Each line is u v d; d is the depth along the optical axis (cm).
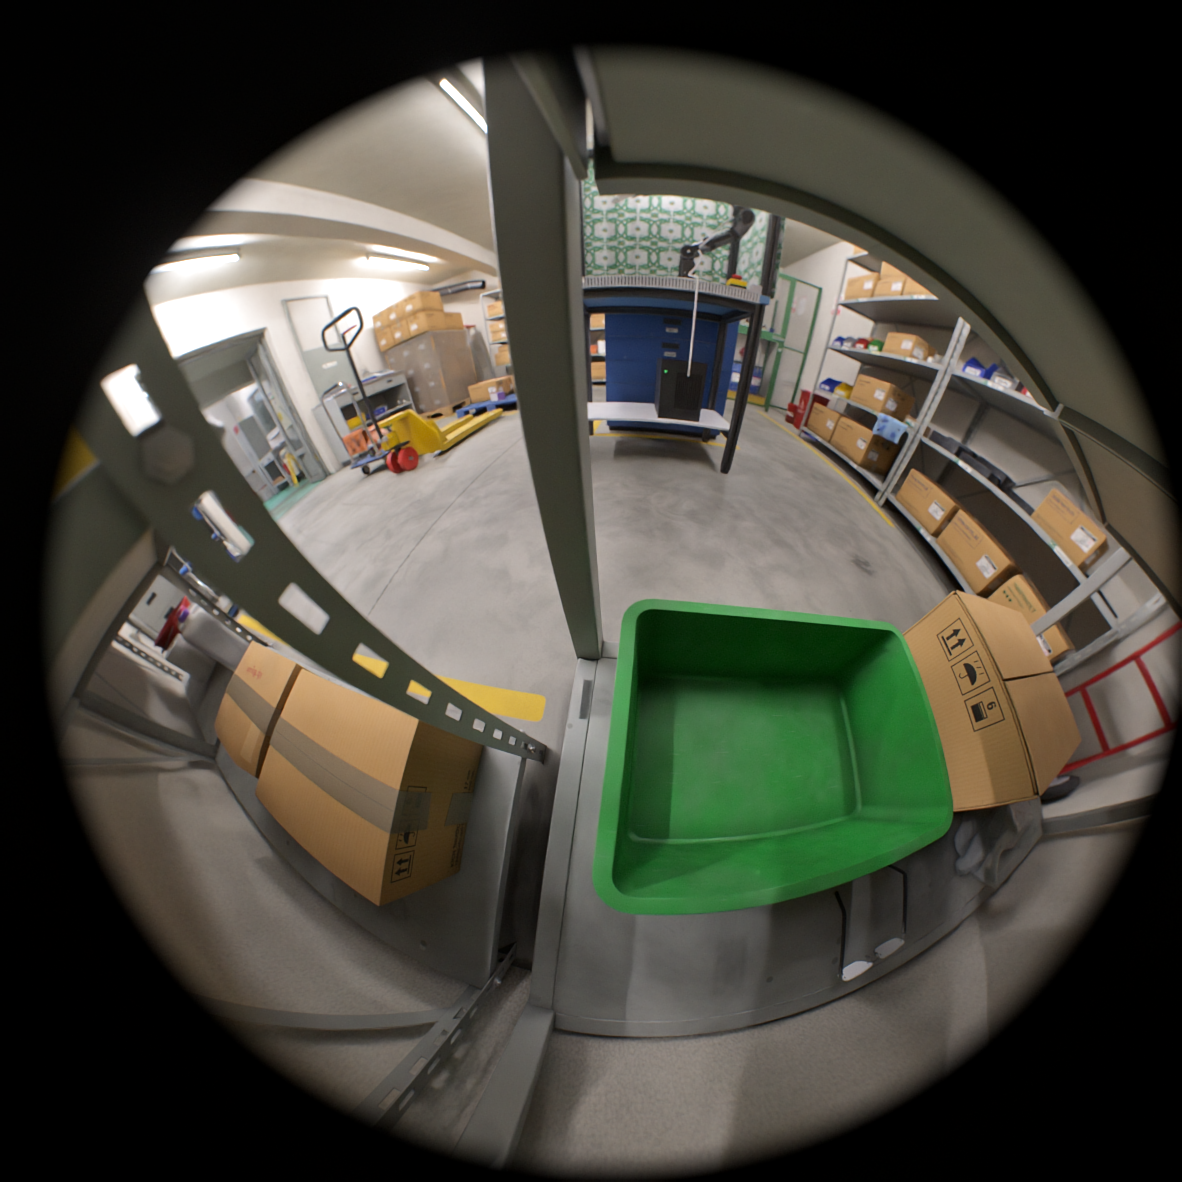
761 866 15.9
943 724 18.4
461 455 147.9
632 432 157.8
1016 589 34.4
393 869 13.4
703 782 29.3
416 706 14.5
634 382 128.7
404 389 229.1
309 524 118.6
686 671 37.8
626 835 25.2
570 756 32.1
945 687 19.4
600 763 31.7
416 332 174.4
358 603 69.0
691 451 136.5
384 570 78.5
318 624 63.4
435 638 61.2
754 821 25.4
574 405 13.0
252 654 24.3
